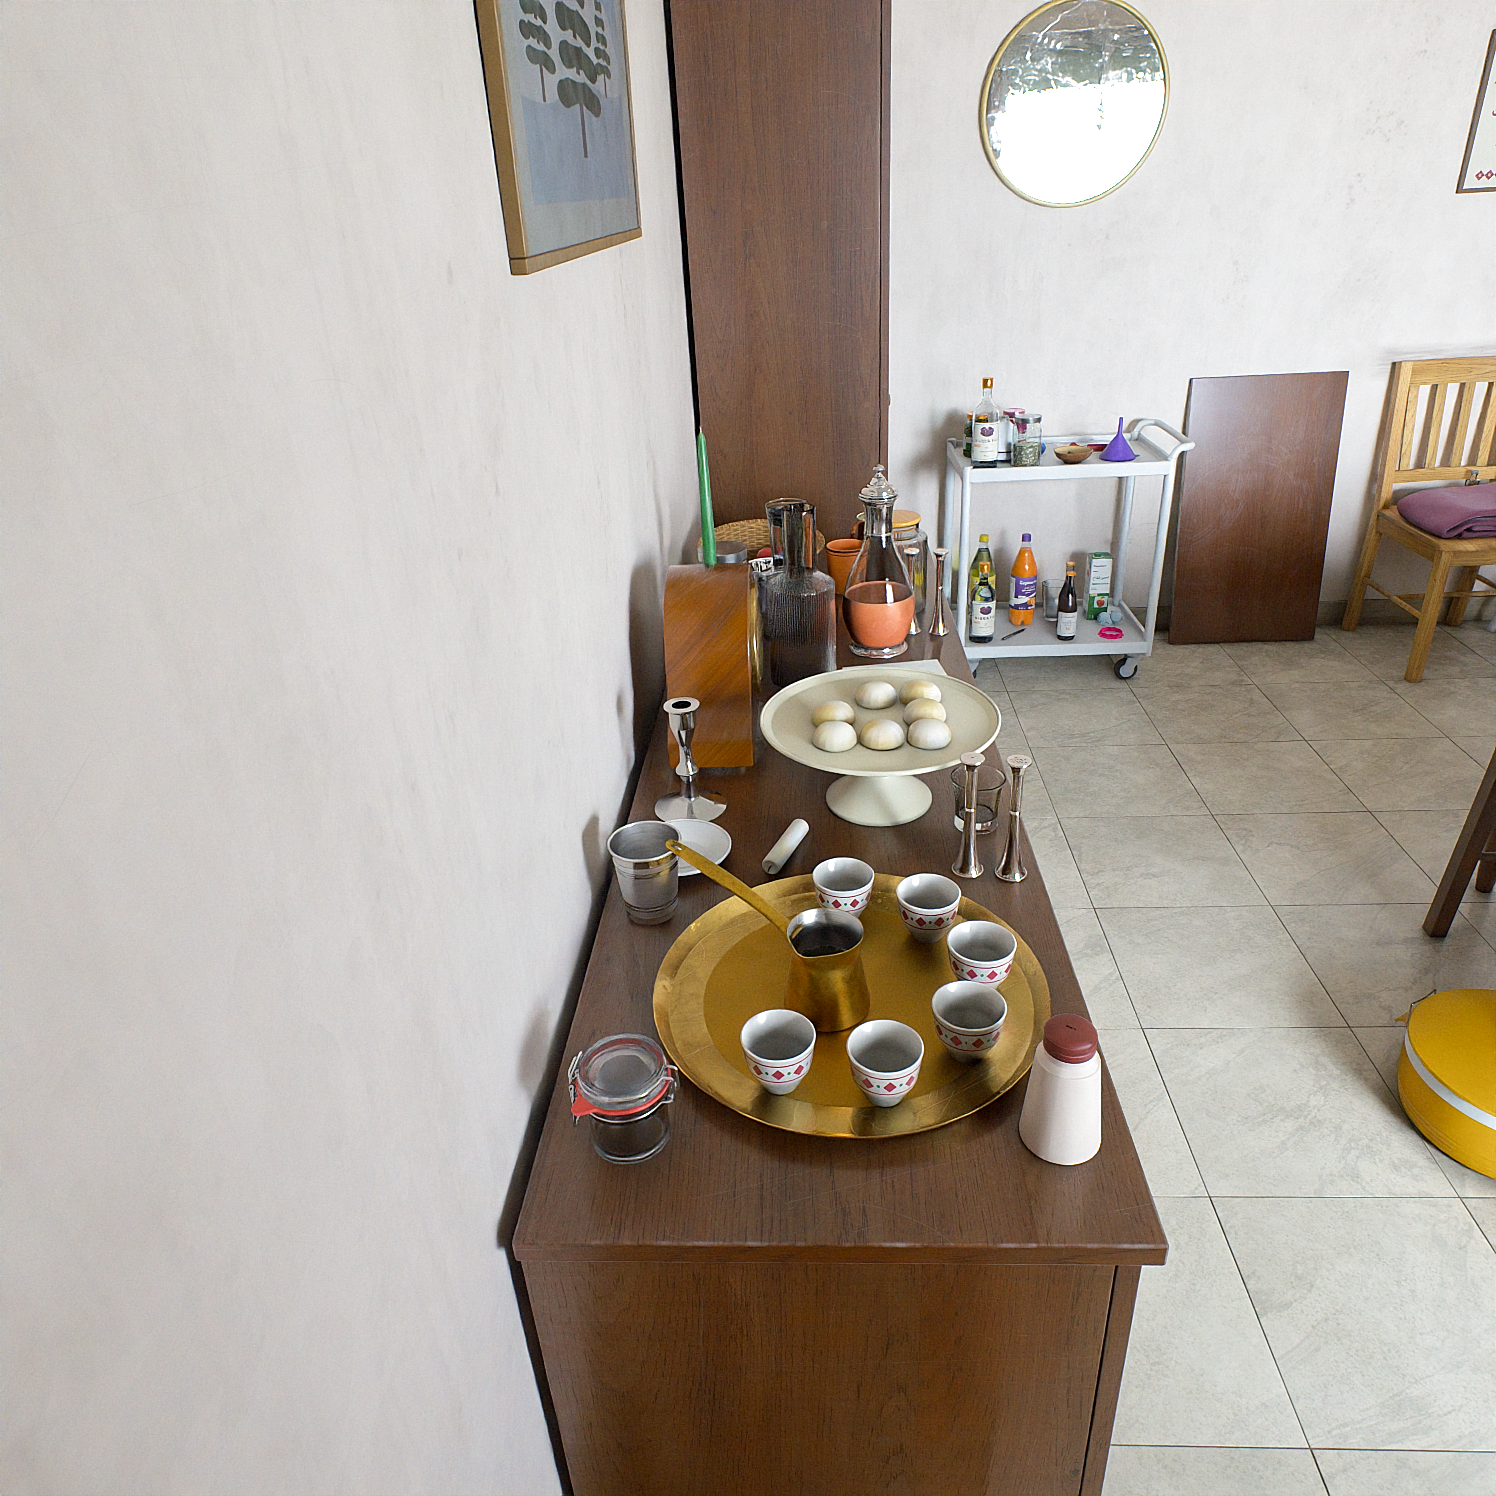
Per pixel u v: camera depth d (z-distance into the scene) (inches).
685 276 87.11
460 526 29.80
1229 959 90.68
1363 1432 56.70
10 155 13.23
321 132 21.81
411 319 26.51
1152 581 133.52
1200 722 129.09
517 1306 33.28
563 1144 33.72
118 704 15.01
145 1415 15.20
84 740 14.30
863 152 80.10
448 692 28.48
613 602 52.21
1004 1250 29.78
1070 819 111.49
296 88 20.78
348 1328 21.63
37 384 13.60
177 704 16.40
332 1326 20.94
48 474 13.75
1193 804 112.80
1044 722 131.32
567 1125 34.40
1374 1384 58.87
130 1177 15.01
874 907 43.61
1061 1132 31.51
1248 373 138.73
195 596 16.95
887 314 85.29
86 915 14.25
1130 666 139.45
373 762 23.56
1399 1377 59.13
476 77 32.34
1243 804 112.24
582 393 46.31
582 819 44.16
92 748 14.45
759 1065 33.80
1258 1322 62.35
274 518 19.50
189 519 16.84
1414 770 116.48
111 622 14.91
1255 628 148.72
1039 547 150.71
